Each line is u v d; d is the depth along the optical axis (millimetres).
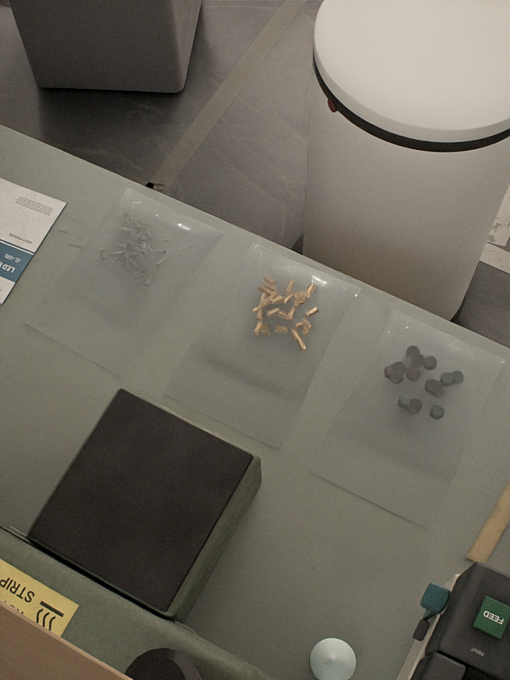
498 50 1154
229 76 2043
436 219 1300
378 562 751
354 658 700
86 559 673
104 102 2012
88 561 672
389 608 733
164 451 714
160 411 730
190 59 2070
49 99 2019
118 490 699
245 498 730
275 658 715
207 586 743
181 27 1894
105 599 552
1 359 840
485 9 1190
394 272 1449
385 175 1223
